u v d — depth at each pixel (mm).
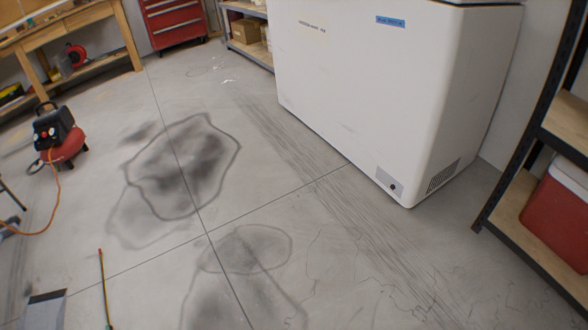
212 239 1065
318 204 1142
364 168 1171
